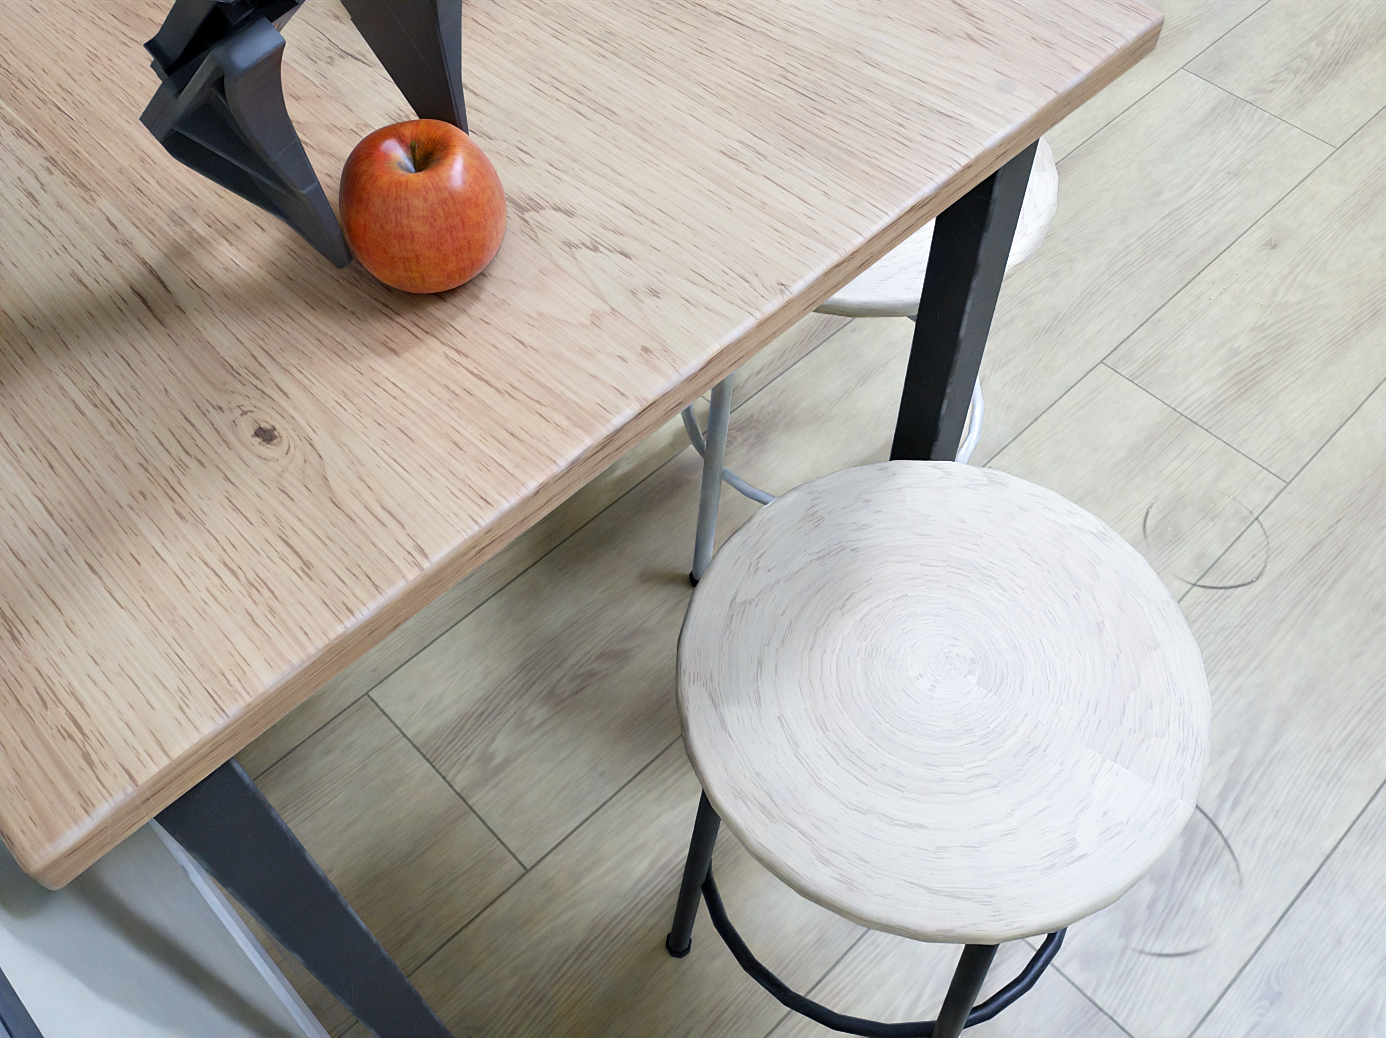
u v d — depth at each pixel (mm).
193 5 394
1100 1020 1032
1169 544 1299
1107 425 1390
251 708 393
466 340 476
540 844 1127
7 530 430
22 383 468
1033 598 739
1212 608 1254
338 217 517
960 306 728
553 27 590
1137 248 1549
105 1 611
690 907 964
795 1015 1039
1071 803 667
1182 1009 1035
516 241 507
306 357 473
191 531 428
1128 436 1381
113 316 487
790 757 685
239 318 485
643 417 461
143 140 548
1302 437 1376
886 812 666
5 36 596
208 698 391
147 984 510
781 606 740
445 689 1218
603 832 1133
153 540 426
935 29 584
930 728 692
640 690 1214
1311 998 1038
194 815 464
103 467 444
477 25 592
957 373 777
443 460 443
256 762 1177
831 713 699
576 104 556
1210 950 1062
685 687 711
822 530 770
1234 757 1163
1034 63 568
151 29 596
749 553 762
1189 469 1354
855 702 702
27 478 442
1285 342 1457
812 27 586
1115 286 1512
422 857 1122
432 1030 810
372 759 1177
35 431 455
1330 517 1315
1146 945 1066
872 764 681
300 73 573
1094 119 1693
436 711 1205
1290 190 1607
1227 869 1102
